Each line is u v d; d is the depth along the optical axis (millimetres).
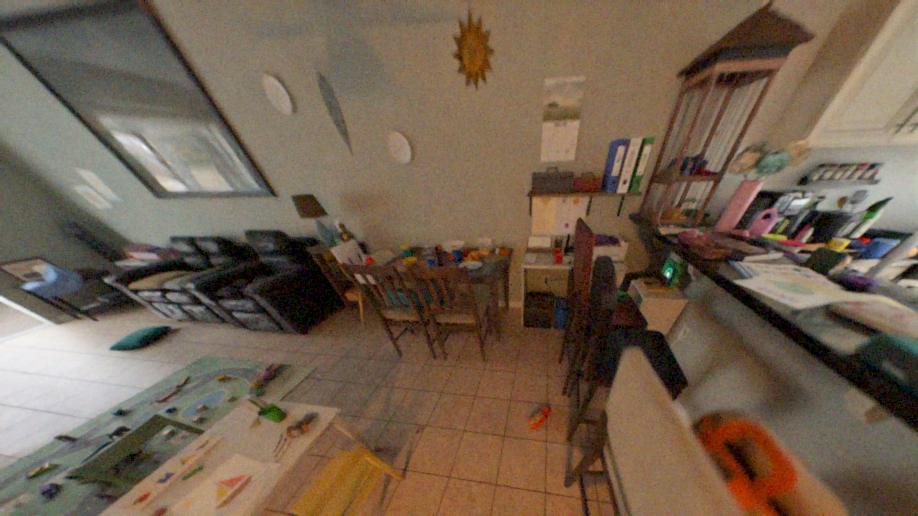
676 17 1200
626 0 1186
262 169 2042
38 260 2467
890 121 1160
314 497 970
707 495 234
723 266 923
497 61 1396
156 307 2469
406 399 1694
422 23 1335
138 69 1663
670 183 1374
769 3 953
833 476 734
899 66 1042
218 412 1638
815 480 313
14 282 2431
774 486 305
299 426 1019
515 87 1462
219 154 1995
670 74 1335
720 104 1389
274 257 2356
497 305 1897
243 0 1371
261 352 2176
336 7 1339
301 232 2440
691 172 1361
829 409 757
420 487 1229
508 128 1607
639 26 1236
